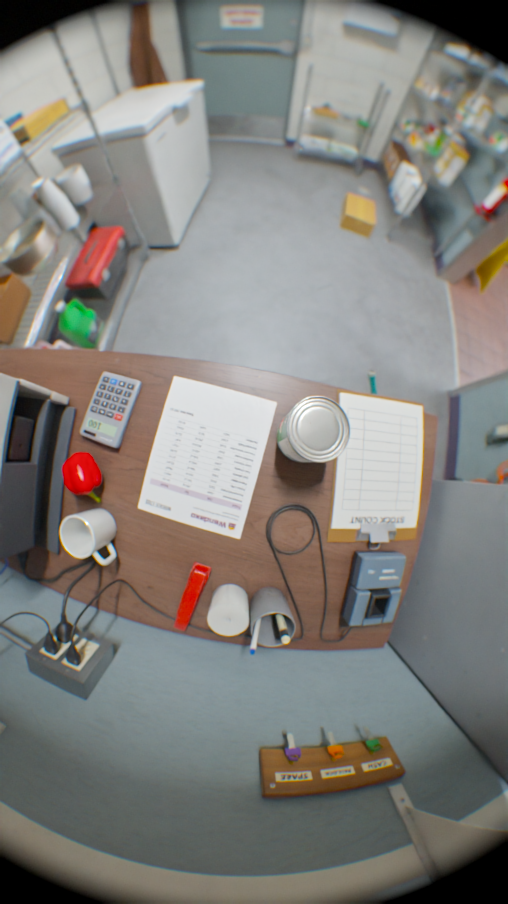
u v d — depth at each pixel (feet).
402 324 4.179
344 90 2.024
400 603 1.573
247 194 4.289
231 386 1.621
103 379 1.567
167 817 0.305
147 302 4.157
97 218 3.158
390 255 4.249
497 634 0.743
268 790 0.466
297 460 1.481
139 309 4.151
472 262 3.299
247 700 1.063
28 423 1.279
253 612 1.347
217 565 1.580
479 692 0.648
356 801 0.376
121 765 0.495
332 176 4.358
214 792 0.461
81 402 1.612
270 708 1.012
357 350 4.146
